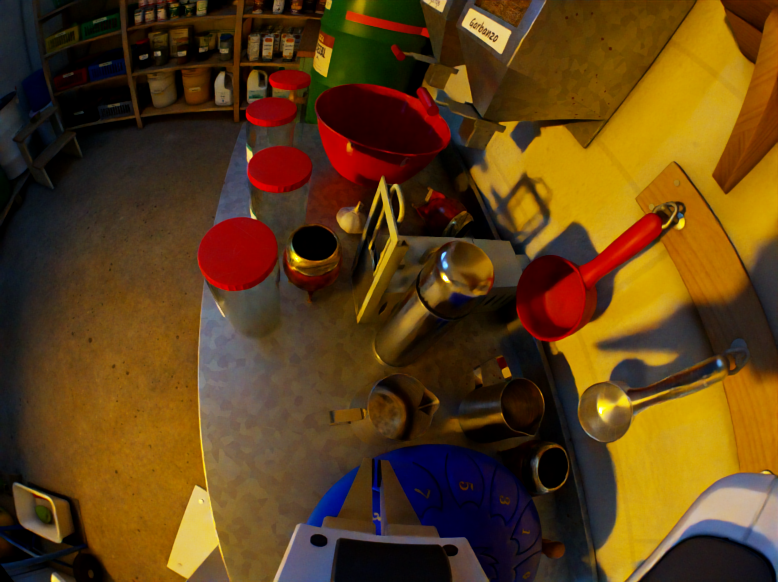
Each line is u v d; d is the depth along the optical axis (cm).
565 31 21.4
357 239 54.6
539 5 19.3
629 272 33.0
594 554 28.4
